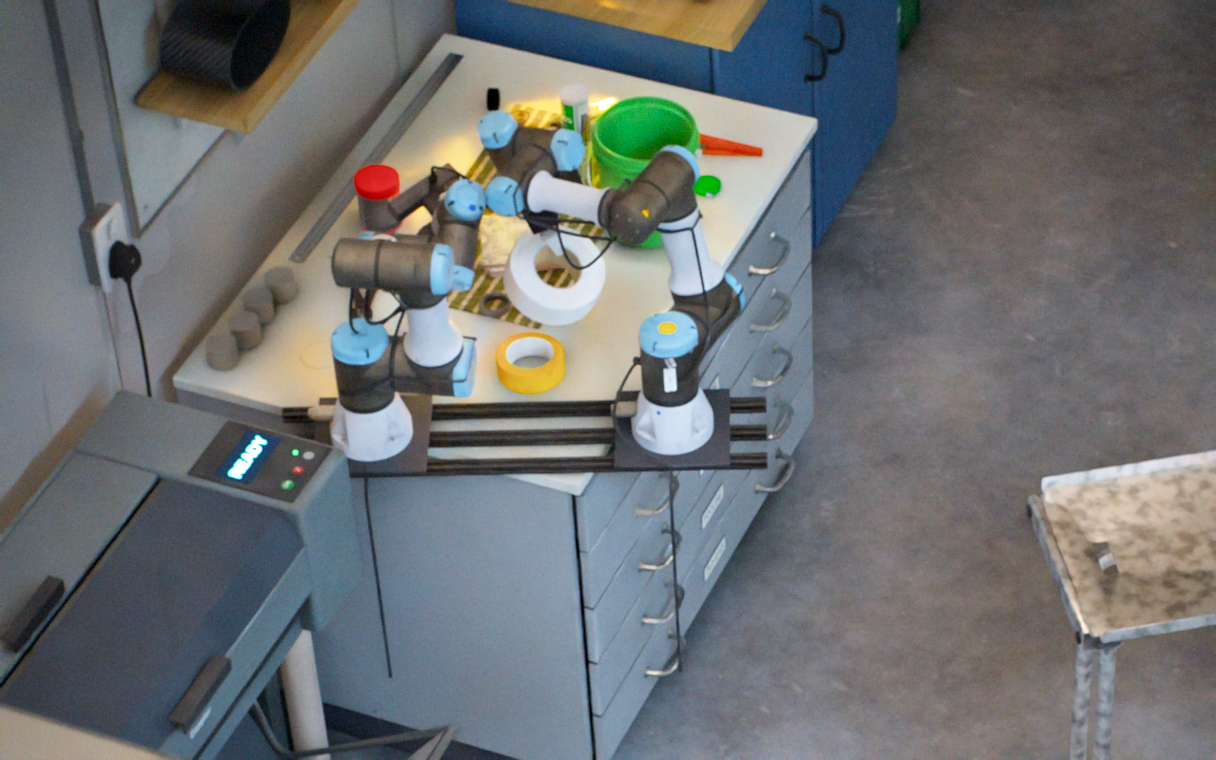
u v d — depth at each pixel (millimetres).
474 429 5689
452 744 6196
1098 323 7042
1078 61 7656
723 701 6334
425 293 5319
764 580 6550
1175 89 7578
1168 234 7233
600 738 6041
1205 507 5345
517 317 5876
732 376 6186
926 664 6387
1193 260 7173
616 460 5590
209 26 5423
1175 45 7689
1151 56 7663
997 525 6639
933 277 7154
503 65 6379
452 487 5719
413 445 5626
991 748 6238
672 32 6288
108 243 5486
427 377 5478
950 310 7080
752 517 6510
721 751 6248
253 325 5822
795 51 6689
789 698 6336
